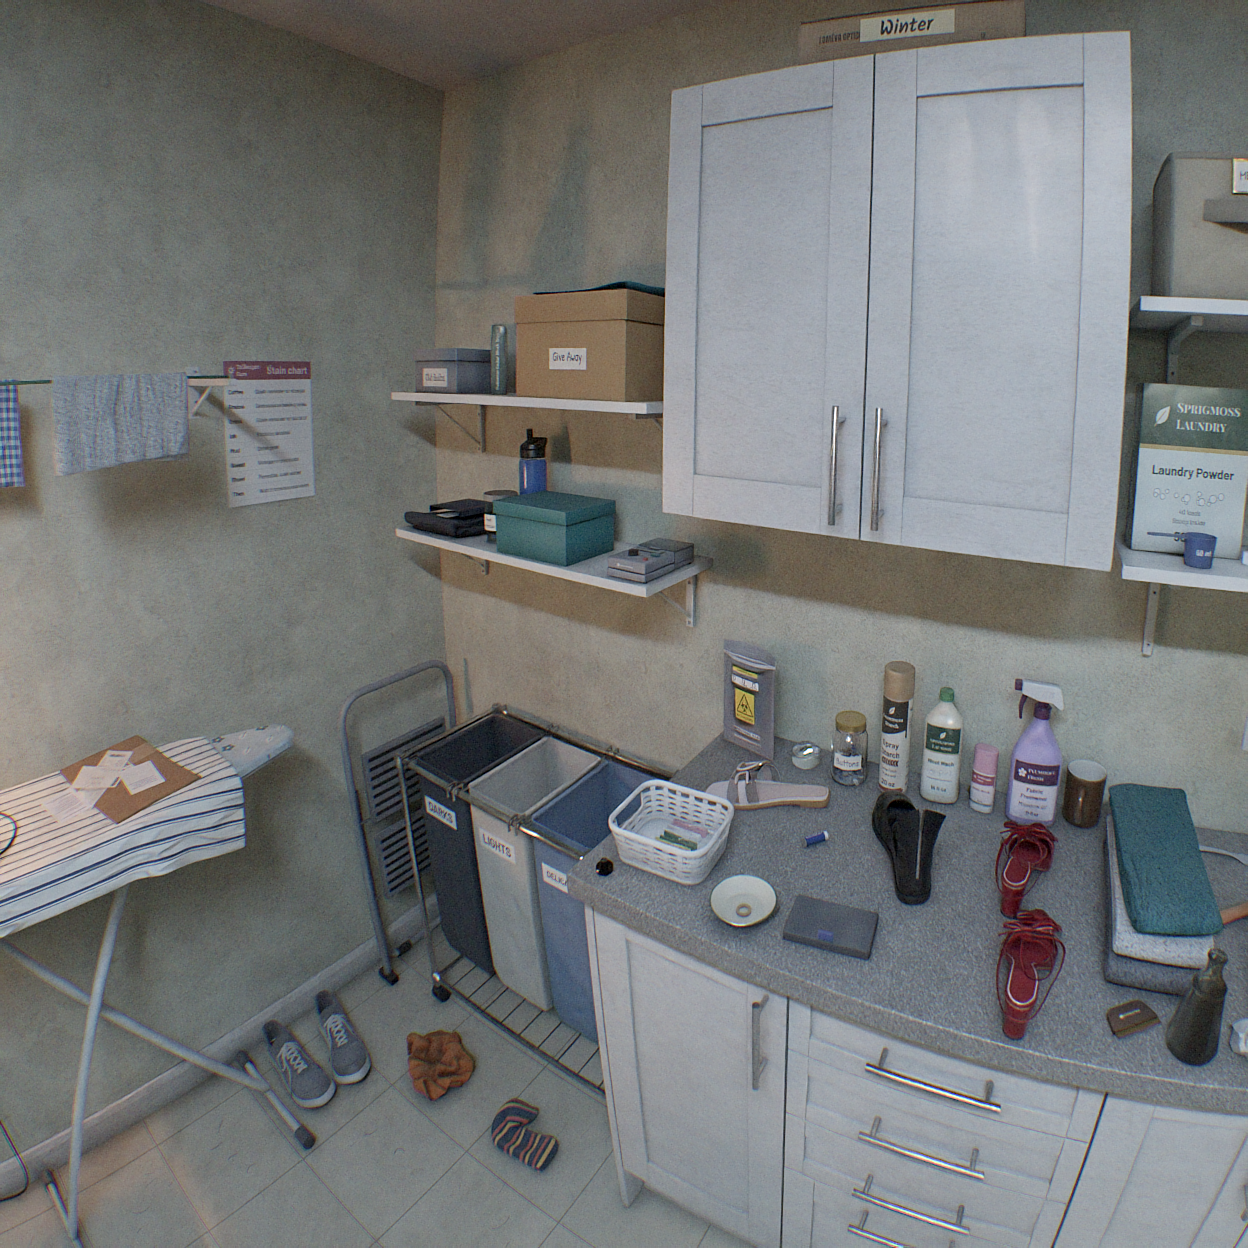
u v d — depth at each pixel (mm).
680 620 1578
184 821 925
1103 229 856
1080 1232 714
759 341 1094
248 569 1371
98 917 930
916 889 961
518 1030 1550
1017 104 894
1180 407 980
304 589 1520
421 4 1312
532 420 1729
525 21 1442
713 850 1074
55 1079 707
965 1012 761
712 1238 1072
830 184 1020
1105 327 867
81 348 968
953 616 1303
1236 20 990
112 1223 592
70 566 961
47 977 688
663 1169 1058
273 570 1436
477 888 1493
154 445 956
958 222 945
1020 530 937
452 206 1812
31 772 839
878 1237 813
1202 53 1023
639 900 947
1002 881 933
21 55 733
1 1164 461
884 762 1265
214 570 1287
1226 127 1022
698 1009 964
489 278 1762
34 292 857
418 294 1808
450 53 1565
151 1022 995
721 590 1522
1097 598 1185
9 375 822
